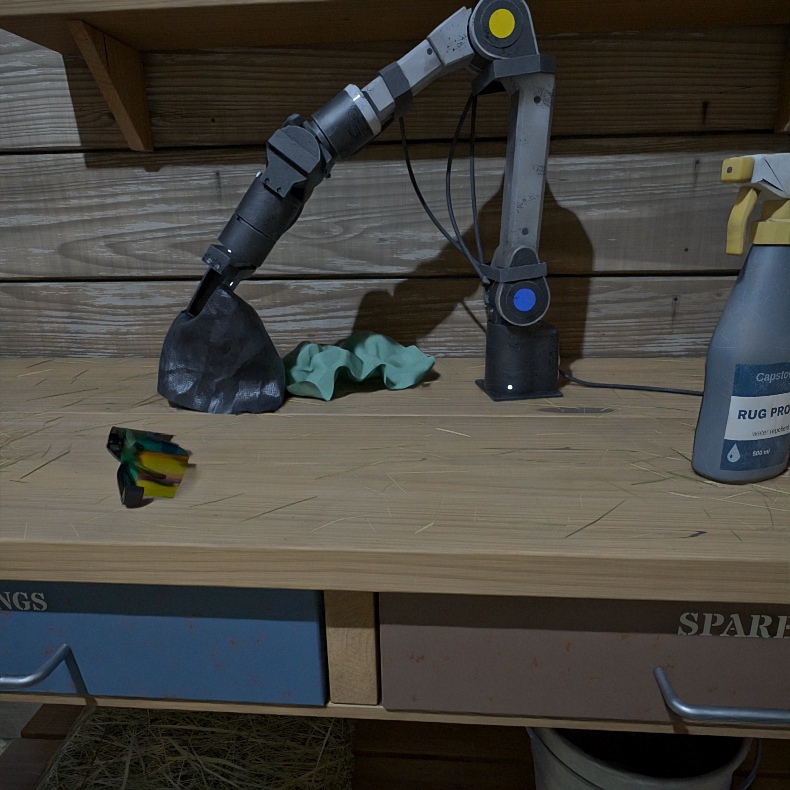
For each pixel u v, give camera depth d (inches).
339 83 33.56
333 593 18.22
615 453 22.15
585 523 17.17
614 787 25.57
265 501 18.87
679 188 33.83
